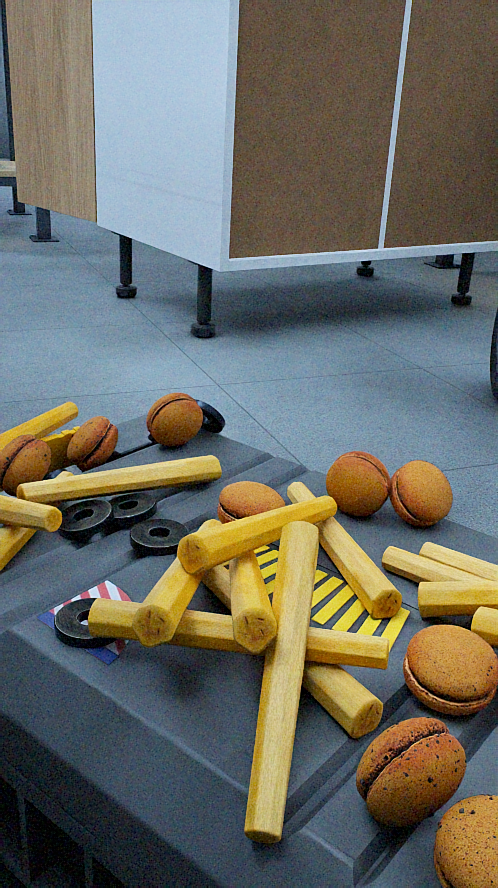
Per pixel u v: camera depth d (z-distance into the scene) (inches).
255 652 13.90
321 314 72.32
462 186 68.38
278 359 59.23
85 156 73.69
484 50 64.34
